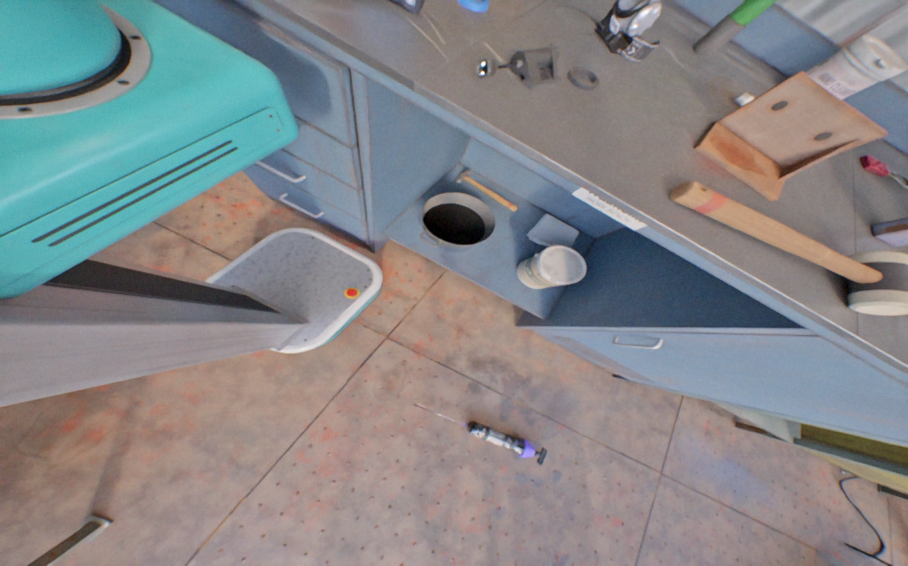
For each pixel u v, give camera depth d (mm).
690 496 1116
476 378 1057
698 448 1197
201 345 354
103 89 148
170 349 302
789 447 1322
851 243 366
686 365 687
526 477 985
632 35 353
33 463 704
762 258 306
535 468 1002
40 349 177
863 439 1031
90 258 341
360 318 1023
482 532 897
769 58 494
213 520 751
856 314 315
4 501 672
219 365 869
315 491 825
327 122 417
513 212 1103
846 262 296
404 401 967
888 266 302
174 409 807
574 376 1162
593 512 1002
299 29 294
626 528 1013
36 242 150
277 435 847
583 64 346
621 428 1138
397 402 961
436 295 1128
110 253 895
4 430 710
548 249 875
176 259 936
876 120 503
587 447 1076
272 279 767
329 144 473
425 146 659
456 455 952
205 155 189
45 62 128
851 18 458
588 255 1098
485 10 331
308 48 310
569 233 1095
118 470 737
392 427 932
